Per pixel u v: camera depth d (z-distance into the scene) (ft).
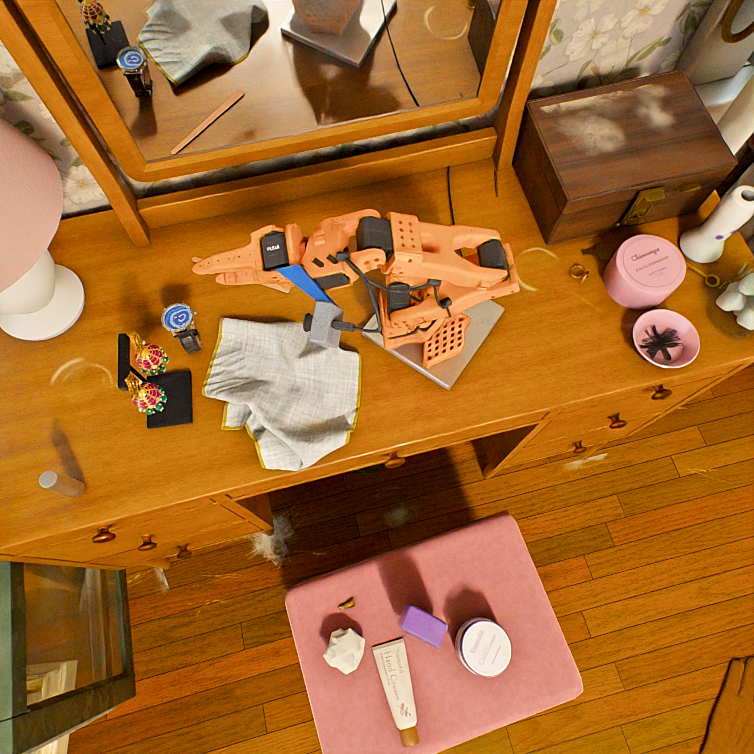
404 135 2.992
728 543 4.567
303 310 2.593
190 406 2.402
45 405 2.434
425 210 2.787
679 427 4.904
